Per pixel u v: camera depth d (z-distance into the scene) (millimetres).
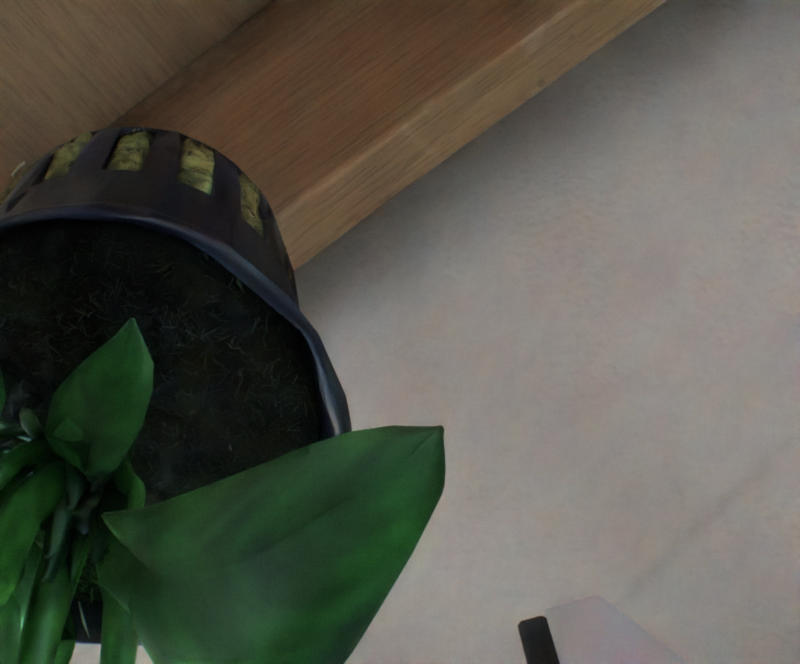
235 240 137
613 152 264
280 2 275
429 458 93
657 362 235
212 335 131
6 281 126
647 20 278
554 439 237
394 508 94
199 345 131
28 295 127
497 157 277
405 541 94
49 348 129
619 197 257
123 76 274
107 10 260
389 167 246
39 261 125
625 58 275
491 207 271
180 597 101
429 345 260
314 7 269
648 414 231
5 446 130
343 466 96
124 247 126
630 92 270
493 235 267
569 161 268
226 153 258
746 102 255
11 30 253
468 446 244
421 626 230
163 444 136
